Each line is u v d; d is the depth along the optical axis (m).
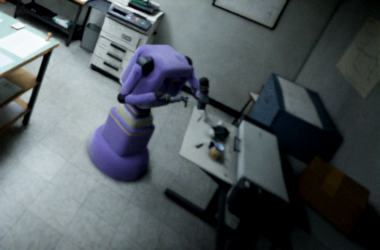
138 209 2.705
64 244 2.251
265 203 1.780
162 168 3.242
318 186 1.988
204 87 2.488
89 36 5.040
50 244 2.222
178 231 2.632
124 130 2.903
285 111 2.768
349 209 1.916
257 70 4.444
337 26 3.720
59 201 2.544
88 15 5.245
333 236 1.887
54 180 2.712
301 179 2.041
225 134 2.322
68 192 2.647
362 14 3.279
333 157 2.661
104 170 2.941
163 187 3.014
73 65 4.549
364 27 3.111
